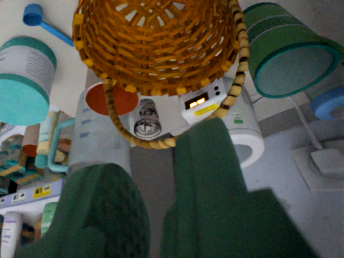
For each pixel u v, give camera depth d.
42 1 0.353
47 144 0.706
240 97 0.389
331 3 0.296
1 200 0.671
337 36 0.330
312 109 0.317
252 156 0.385
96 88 0.440
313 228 0.365
